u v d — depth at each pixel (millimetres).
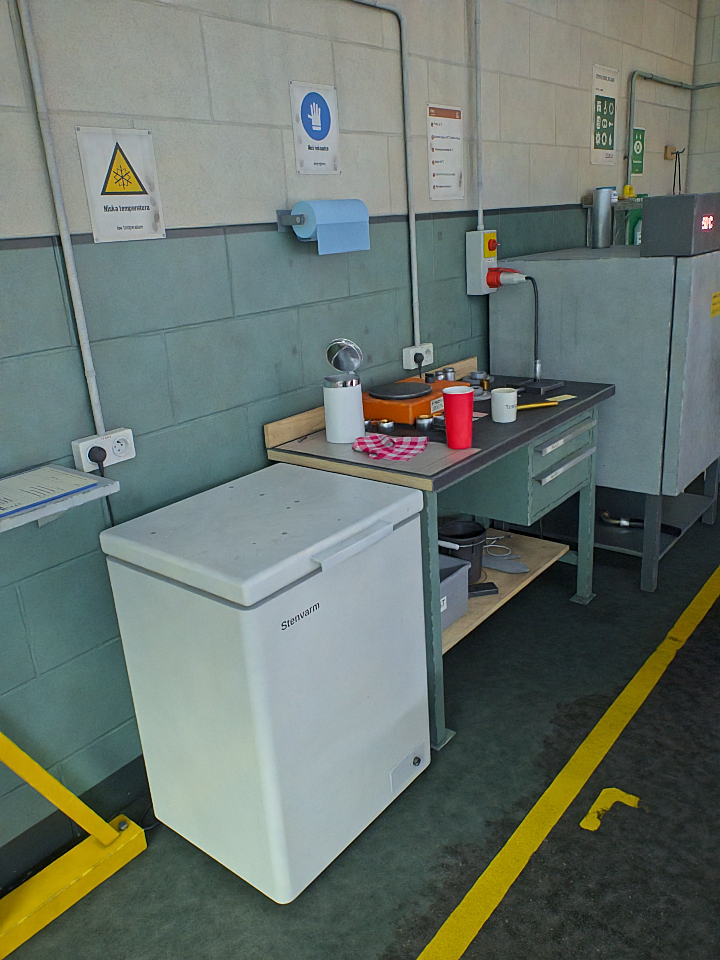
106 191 1752
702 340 2803
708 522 3633
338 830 1803
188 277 1969
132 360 1877
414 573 1889
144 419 1931
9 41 1540
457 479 1996
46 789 1715
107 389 1836
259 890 1790
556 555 2956
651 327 2721
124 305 1837
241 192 2061
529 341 3038
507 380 2954
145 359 1906
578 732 2253
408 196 2619
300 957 1618
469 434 2101
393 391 2479
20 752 1650
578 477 2752
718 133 4633
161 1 1789
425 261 2769
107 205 1759
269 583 1479
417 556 1888
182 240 1937
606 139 3802
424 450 2127
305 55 2165
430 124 2663
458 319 3001
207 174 1966
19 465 1693
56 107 1635
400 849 1878
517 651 2690
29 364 1676
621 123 3918
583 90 3532
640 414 2838
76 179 1694
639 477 2912
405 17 2476
